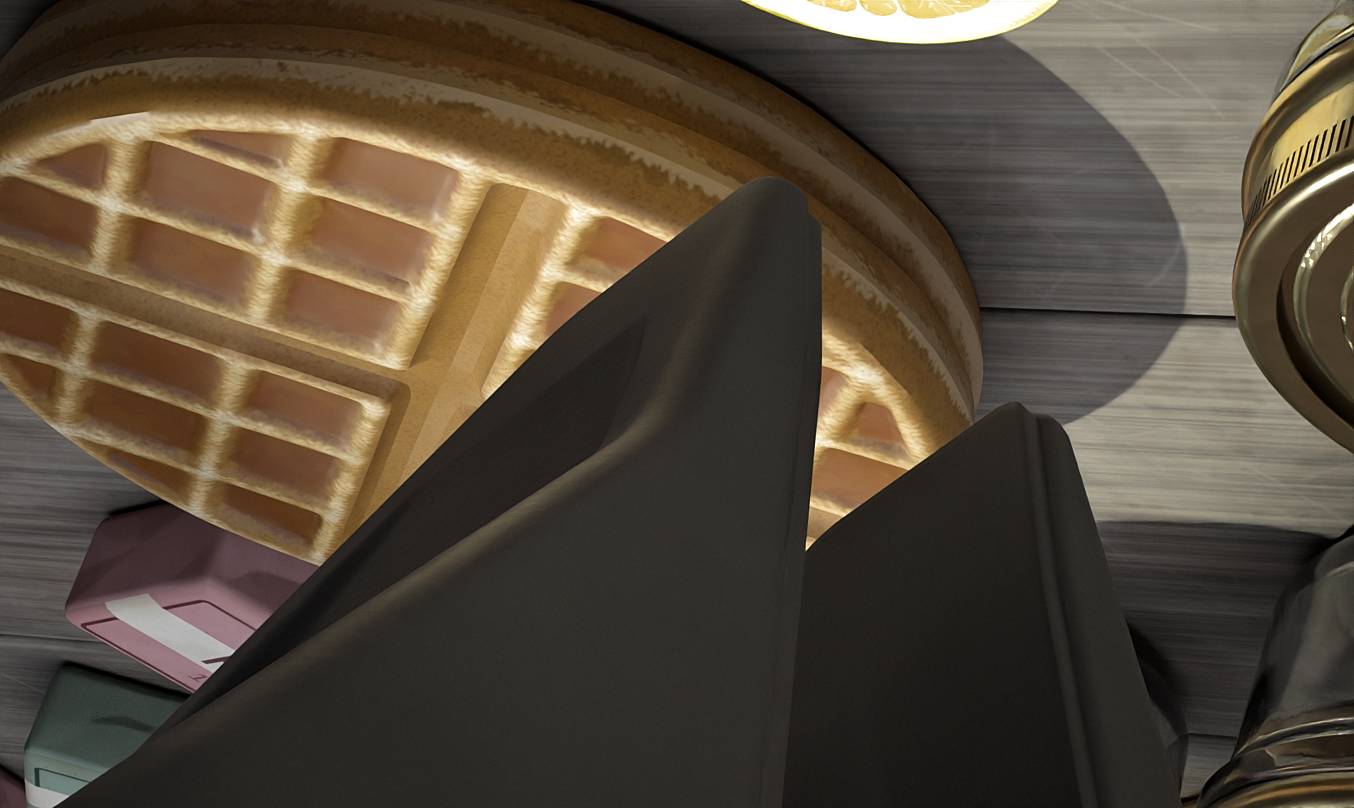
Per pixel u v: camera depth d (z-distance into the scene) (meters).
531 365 0.146
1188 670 0.726
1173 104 0.552
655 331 0.132
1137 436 0.647
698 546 0.114
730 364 0.126
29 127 0.571
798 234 0.141
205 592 0.747
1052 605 0.136
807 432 0.129
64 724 0.868
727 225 0.140
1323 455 0.636
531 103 0.544
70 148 0.569
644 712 0.104
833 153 0.574
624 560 0.109
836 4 0.536
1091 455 0.657
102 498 0.786
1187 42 0.537
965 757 0.133
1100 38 0.542
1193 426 0.638
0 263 0.615
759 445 0.124
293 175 0.559
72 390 0.649
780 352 0.131
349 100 0.543
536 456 0.134
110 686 0.874
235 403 0.636
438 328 0.598
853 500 0.613
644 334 0.134
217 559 0.748
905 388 0.573
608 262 0.562
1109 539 0.685
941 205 0.595
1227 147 0.559
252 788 0.085
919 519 0.149
